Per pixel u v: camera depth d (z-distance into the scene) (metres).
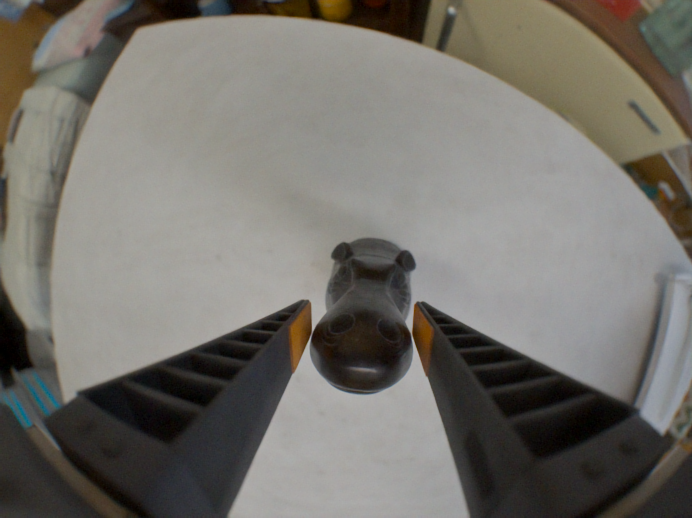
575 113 0.296
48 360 1.002
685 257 0.187
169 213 0.268
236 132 0.257
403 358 0.106
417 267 0.243
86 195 0.290
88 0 0.344
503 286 0.235
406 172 0.241
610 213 0.215
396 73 0.238
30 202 0.513
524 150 0.227
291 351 0.093
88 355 0.304
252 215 0.257
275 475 0.269
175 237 0.268
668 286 0.172
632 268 0.211
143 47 0.274
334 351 0.102
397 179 0.242
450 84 0.233
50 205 0.621
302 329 0.109
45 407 0.497
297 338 0.101
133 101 0.275
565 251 0.225
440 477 0.246
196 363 0.062
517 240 0.232
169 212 0.268
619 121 0.229
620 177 0.210
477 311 0.238
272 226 0.255
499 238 0.234
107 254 0.284
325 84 0.246
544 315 0.230
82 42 0.445
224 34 0.256
